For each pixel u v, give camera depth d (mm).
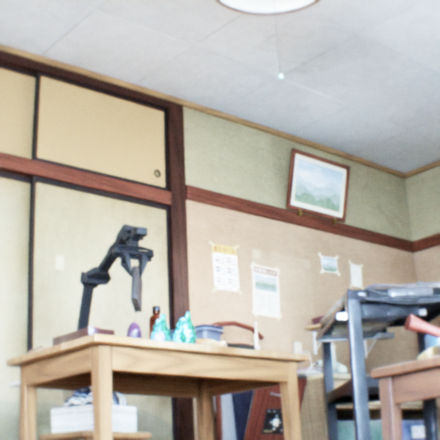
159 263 4438
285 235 5114
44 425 3741
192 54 4325
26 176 4068
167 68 4460
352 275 5431
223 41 4209
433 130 5373
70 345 2513
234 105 4933
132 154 4514
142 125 4615
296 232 5187
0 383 3692
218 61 4410
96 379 2433
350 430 4304
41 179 4091
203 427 3235
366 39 4224
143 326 4261
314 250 5253
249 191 5011
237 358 2789
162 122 4718
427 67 4530
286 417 2896
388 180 5988
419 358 1662
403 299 3605
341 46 4291
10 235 3935
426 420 4096
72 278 4060
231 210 4871
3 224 3925
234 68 4492
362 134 5409
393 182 6023
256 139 5175
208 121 4943
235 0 2999
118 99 4551
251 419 4003
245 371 2797
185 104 4822
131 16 3935
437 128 5343
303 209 5231
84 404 2609
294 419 2886
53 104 4256
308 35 4177
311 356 4986
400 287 3612
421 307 3998
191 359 2662
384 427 1580
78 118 4339
